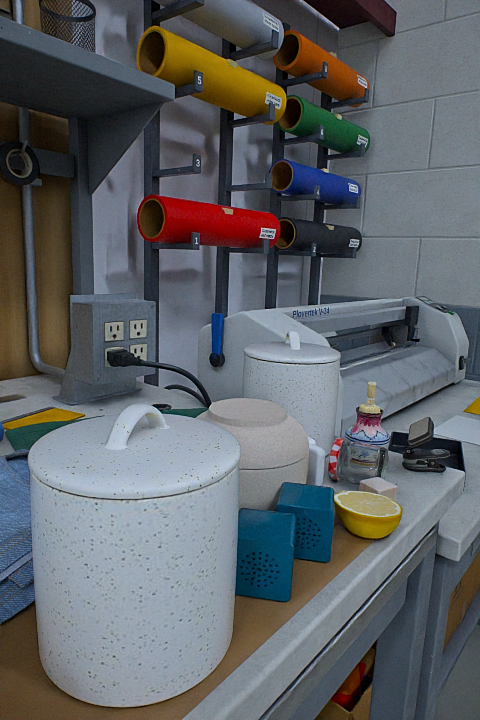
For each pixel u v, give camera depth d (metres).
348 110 1.681
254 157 1.440
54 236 0.977
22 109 0.876
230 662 0.297
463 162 1.479
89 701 0.263
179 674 0.267
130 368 0.801
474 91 1.436
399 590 0.560
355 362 1.184
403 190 1.600
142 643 0.255
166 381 1.311
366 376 1.078
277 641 0.315
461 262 1.519
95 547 0.243
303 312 1.062
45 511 0.254
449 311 1.438
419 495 0.522
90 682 0.260
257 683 0.285
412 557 0.483
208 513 0.260
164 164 1.194
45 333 0.994
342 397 0.887
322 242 1.438
